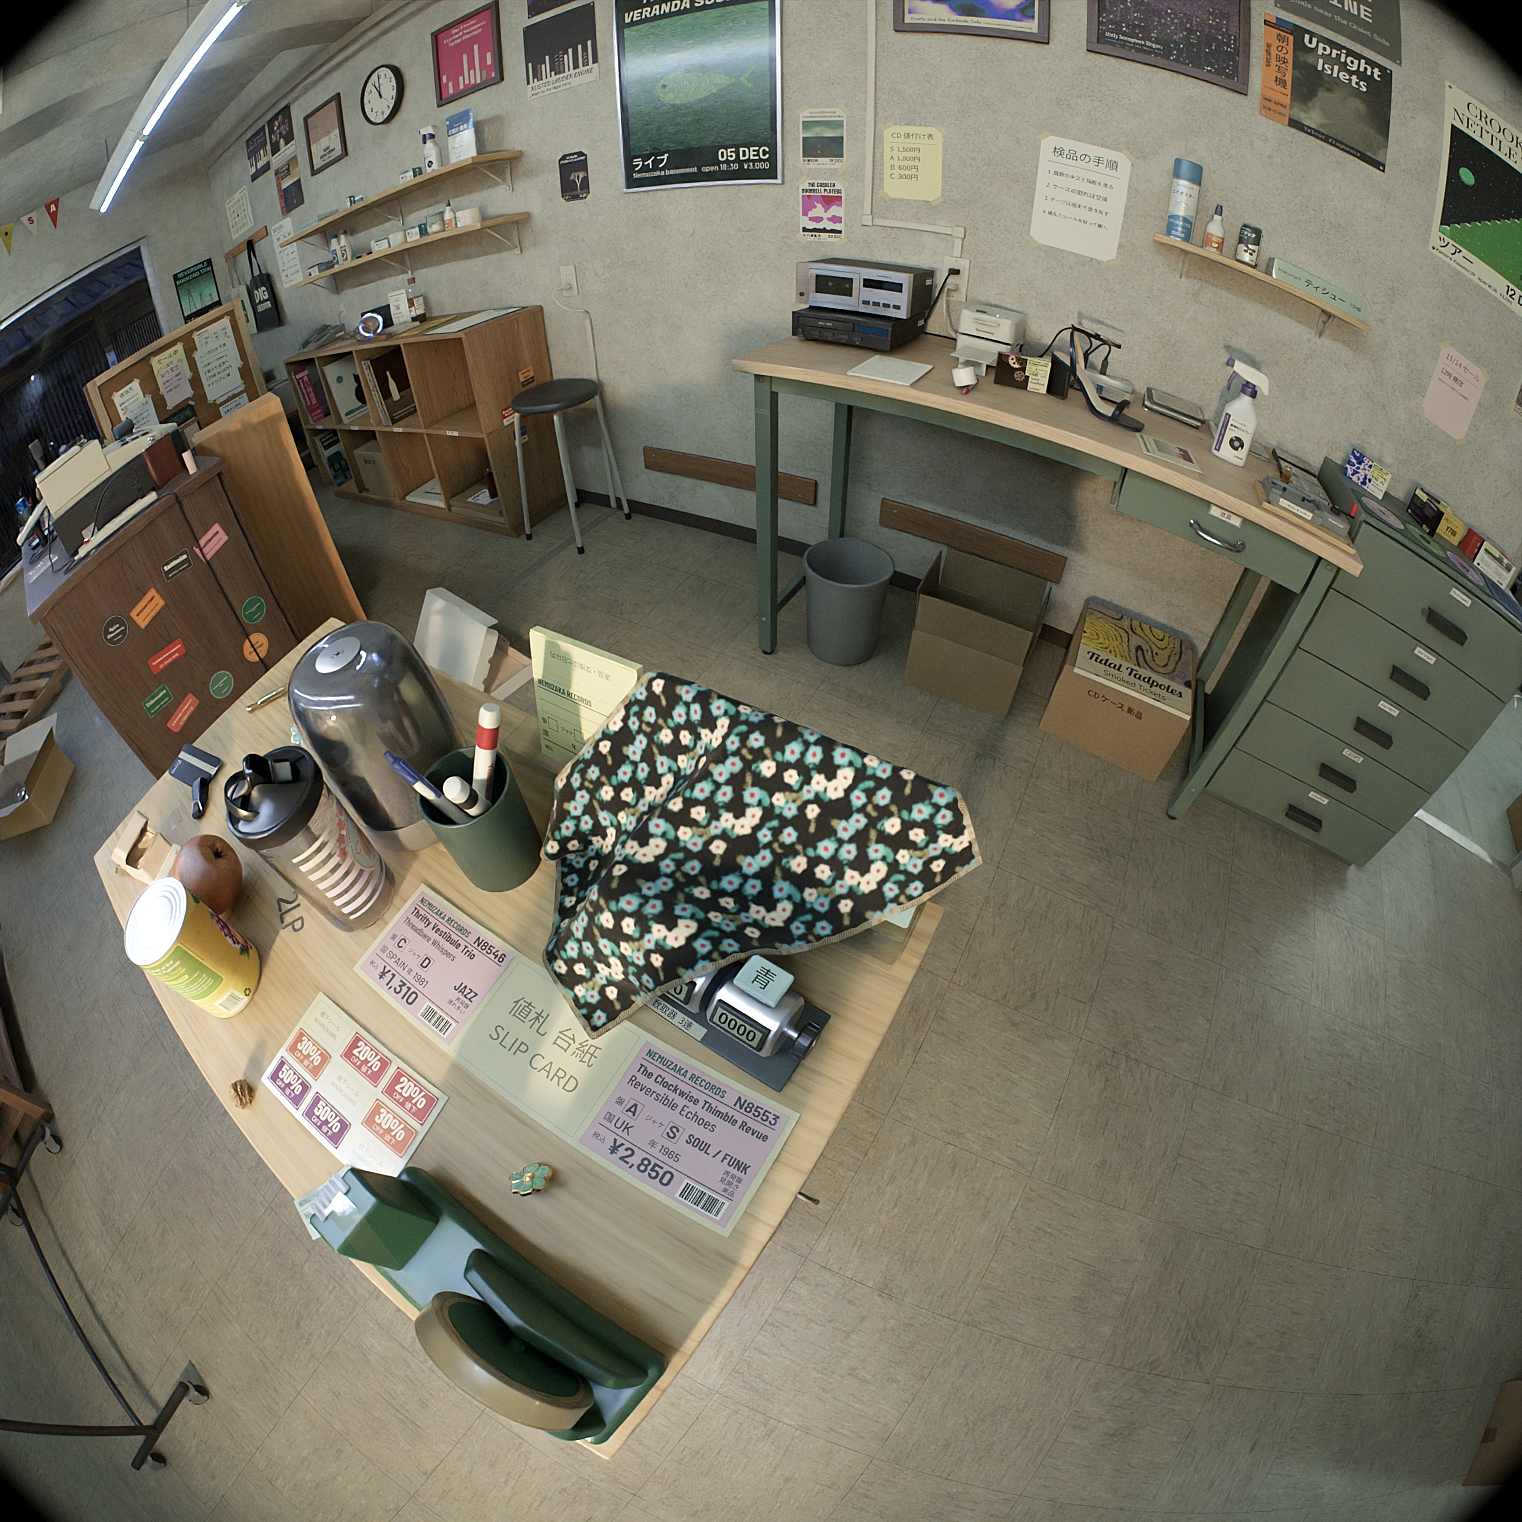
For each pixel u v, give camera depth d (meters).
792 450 1.875
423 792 0.410
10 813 1.225
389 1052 0.383
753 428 1.880
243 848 0.490
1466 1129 0.764
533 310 1.814
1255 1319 0.675
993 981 1.222
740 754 0.411
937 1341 0.781
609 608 1.999
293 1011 0.396
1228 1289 0.737
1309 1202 0.807
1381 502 0.876
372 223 1.758
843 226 1.259
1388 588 0.837
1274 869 1.340
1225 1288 0.741
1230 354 1.006
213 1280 0.714
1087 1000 1.179
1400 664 0.905
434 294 1.967
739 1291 0.861
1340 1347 0.550
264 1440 0.492
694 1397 0.727
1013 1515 0.511
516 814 0.434
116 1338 0.507
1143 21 0.472
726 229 1.392
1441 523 0.824
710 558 2.168
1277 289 0.818
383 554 2.341
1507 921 1.105
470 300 1.931
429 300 2.000
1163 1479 0.486
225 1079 0.352
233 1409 0.518
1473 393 0.614
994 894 1.348
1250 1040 1.072
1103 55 0.603
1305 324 0.832
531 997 0.416
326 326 2.162
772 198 1.268
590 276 1.678
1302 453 1.050
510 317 1.751
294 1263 0.794
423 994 0.413
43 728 1.516
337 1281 0.791
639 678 0.453
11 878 1.284
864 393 1.142
